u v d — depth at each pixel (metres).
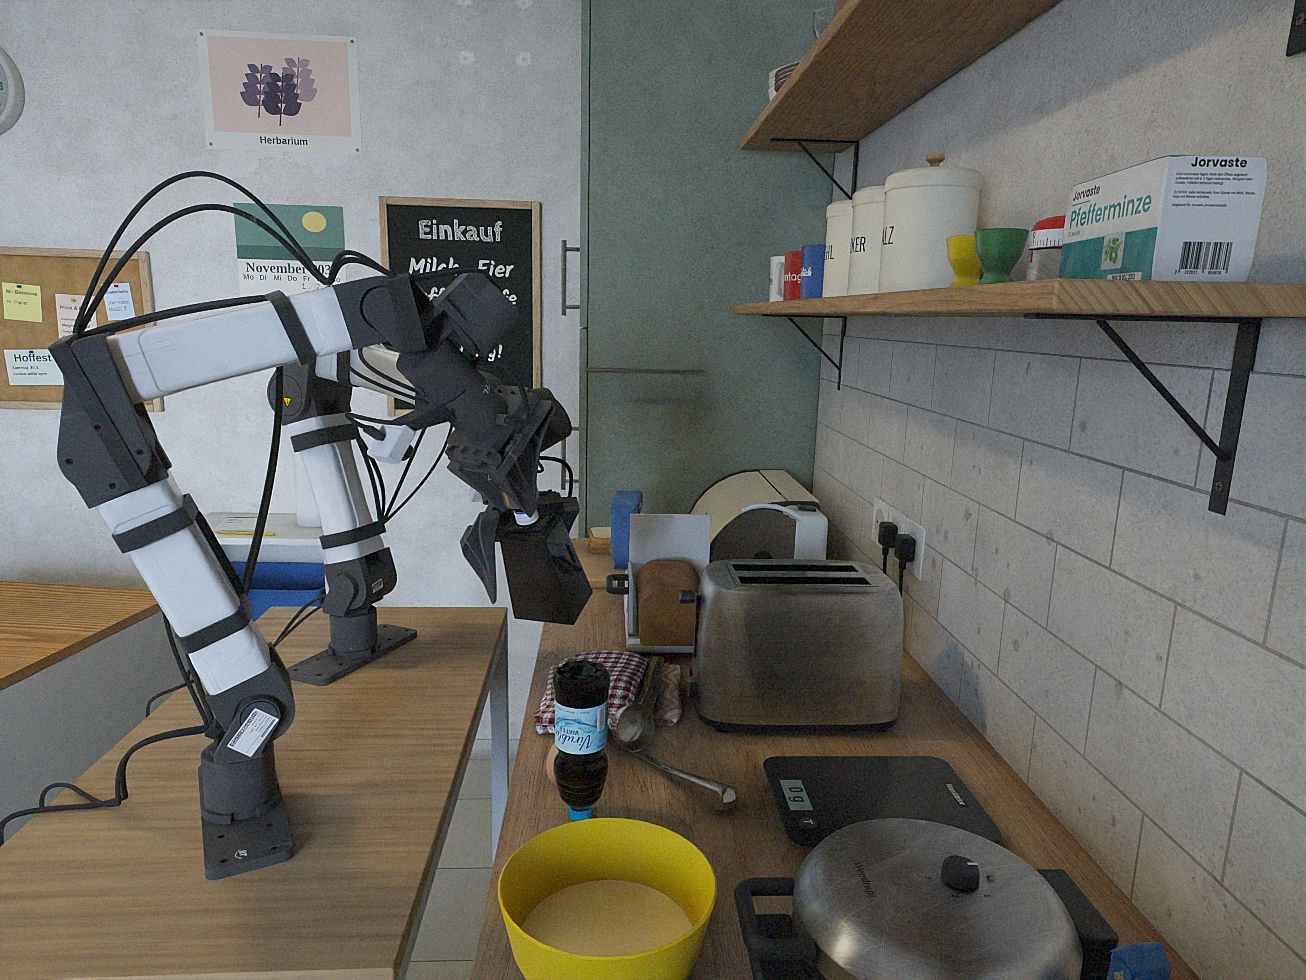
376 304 0.763
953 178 0.967
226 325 0.729
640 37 1.838
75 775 1.694
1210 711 0.703
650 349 1.976
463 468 0.906
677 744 1.074
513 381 2.555
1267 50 0.663
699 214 1.920
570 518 1.031
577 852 0.747
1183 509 0.738
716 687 1.094
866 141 1.681
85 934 0.676
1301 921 0.613
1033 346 1.012
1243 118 0.686
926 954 0.590
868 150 1.667
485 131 2.424
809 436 2.038
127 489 0.703
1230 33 0.702
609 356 1.975
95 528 2.603
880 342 1.556
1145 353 0.803
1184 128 0.755
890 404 1.497
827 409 1.922
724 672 1.087
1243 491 0.670
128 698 1.831
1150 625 0.781
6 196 2.399
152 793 0.869
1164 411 0.765
